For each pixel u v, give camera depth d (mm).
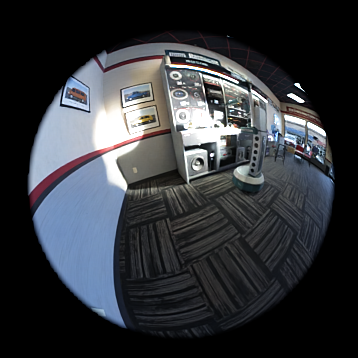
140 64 594
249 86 436
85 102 356
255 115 663
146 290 375
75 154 418
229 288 322
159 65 741
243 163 2019
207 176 1765
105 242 561
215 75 914
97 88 466
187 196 1356
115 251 627
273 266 288
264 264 360
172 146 1786
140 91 1004
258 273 322
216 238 748
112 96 843
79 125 405
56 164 196
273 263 312
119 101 968
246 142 1859
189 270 538
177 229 914
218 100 1274
